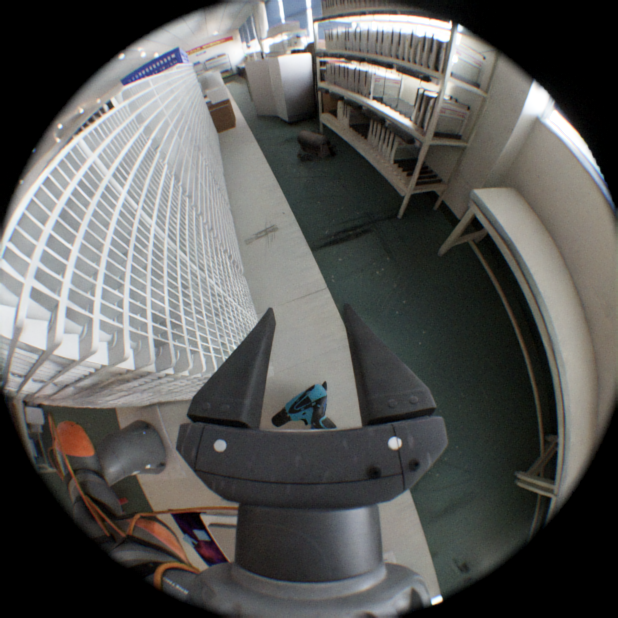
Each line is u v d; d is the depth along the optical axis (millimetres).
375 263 1545
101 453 320
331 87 1379
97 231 109
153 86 167
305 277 739
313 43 1215
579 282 599
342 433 78
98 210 104
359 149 1673
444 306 1401
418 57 477
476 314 1359
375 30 453
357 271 1531
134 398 271
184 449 71
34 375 55
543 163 542
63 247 67
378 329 1385
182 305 237
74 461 154
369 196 1783
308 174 1937
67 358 72
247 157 1037
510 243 774
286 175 1954
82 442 227
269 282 742
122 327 122
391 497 54
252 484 61
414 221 1666
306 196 1819
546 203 704
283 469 66
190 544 382
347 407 593
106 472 274
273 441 77
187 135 403
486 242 1544
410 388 98
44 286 54
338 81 1323
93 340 87
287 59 1325
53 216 51
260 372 125
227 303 438
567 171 358
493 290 1410
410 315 1399
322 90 1468
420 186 1391
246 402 100
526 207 849
